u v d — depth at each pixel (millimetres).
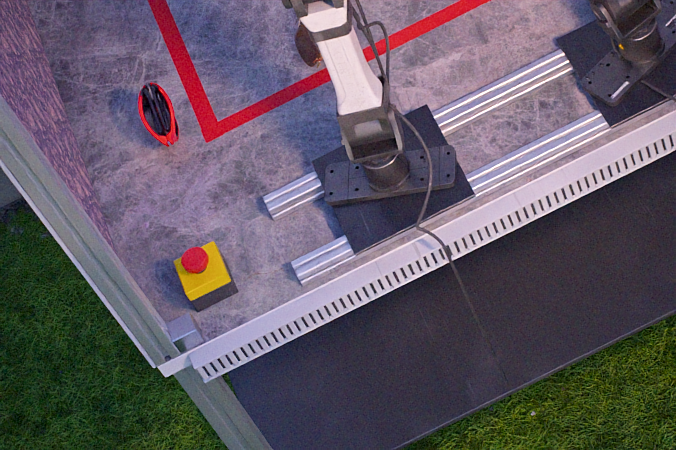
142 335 2693
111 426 3752
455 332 3350
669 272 3287
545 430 3456
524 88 2827
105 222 2941
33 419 3819
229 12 3120
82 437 3758
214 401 2906
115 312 2636
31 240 4091
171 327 2745
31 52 3039
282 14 3081
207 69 3062
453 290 3401
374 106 2645
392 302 3426
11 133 2317
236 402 2963
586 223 3396
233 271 2815
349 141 2687
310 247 2797
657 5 2695
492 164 2743
